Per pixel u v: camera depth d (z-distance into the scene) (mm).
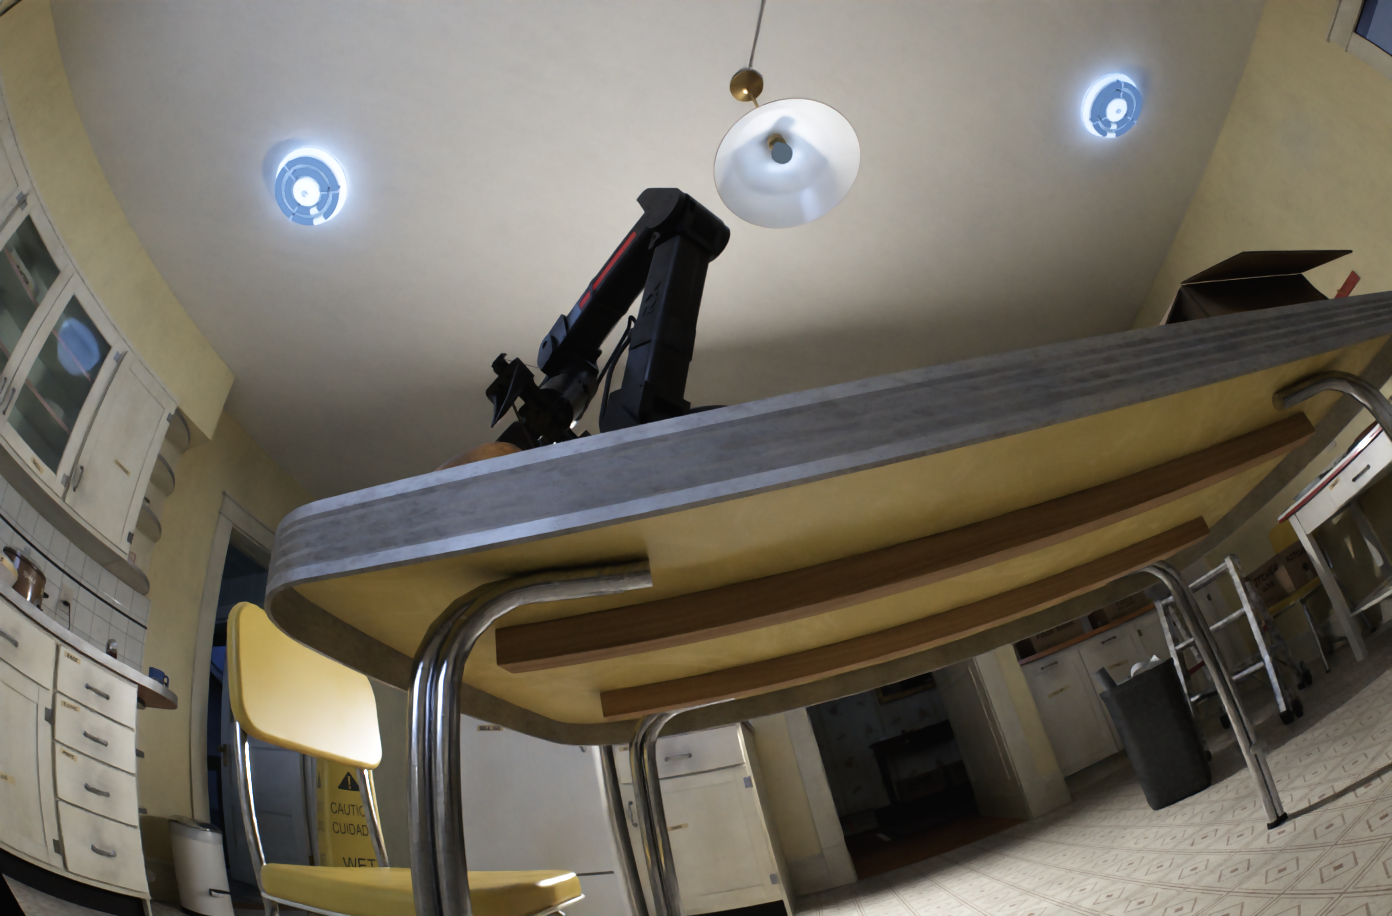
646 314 572
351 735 658
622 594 531
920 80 1953
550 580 439
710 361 2944
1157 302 3351
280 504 2417
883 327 3083
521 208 1942
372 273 1885
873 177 2293
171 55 711
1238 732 903
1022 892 1226
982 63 1928
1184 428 590
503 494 337
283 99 1158
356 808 793
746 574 562
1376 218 1599
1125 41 1893
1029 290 3128
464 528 322
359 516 321
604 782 1878
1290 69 1748
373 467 2773
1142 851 1116
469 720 1939
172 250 1263
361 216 1673
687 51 1656
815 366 3198
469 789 1764
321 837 707
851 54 1809
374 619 455
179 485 1567
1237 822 929
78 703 443
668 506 335
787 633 771
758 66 1772
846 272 2699
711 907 1668
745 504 448
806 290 2728
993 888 1378
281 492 2447
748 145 1476
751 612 556
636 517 332
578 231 2115
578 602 523
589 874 1624
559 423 616
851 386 389
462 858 285
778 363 3097
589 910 1535
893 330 3123
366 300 1968
